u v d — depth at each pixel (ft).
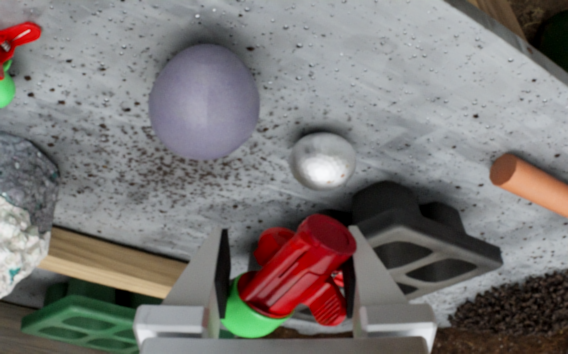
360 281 0.636
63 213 1.657
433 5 1.027
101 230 1.757
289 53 1.132
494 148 1.448
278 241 0.729
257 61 1.148
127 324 1.958
